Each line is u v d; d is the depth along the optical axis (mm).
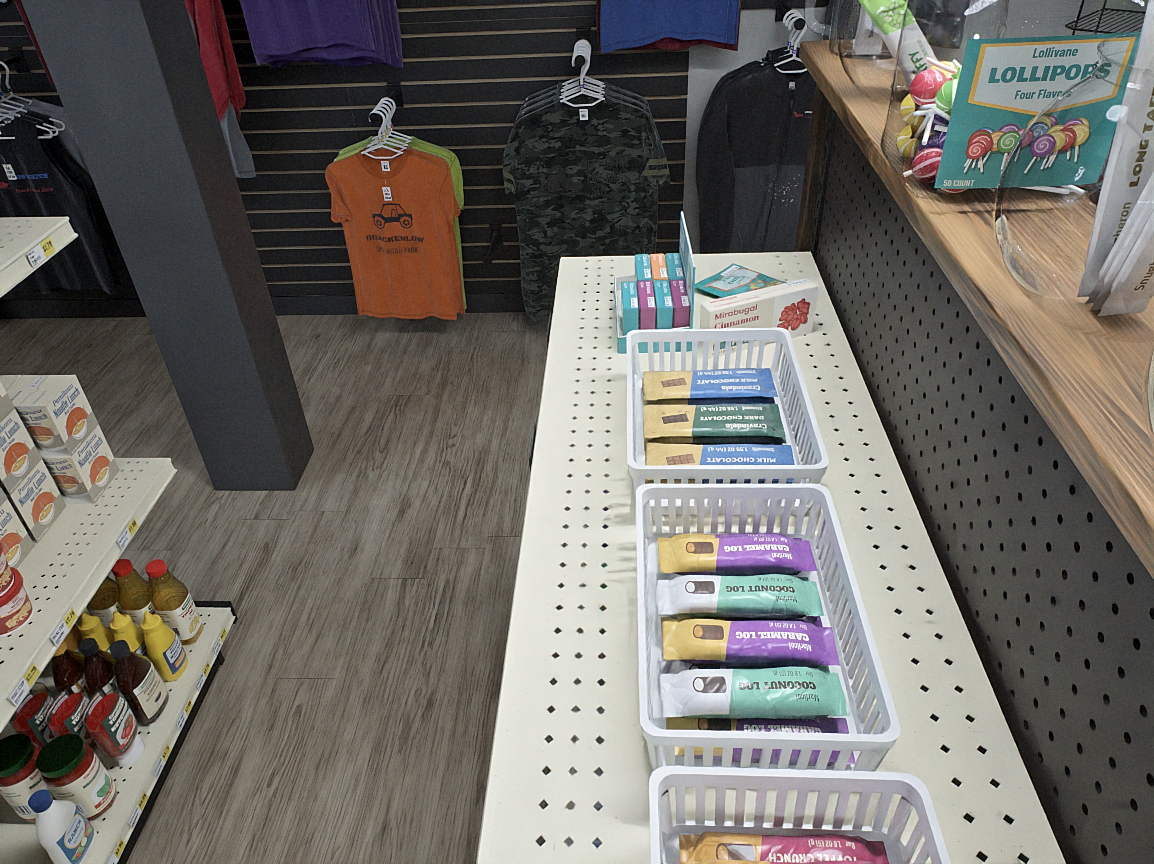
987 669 667
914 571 742
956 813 568
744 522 766
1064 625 550
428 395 3026
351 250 3063
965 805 572
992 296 565
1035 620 589
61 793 1493
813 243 1248
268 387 2438
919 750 605
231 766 1875
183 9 1988
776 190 2837
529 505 837
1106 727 504
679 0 2559
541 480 868
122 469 1664
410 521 2492
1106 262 522
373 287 3130
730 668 639
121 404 3073
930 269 787
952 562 737
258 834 1747
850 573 658
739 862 504
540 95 2861
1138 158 505
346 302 3510
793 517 805
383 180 2877
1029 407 595
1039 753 587
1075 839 540
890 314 905
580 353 1064
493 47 2869
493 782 602
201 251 2152
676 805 548
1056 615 560
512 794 594
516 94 2957
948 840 554
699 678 609
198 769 1874
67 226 1387
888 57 1067
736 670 614
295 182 3197
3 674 1274
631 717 638
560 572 762
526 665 682
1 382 1520
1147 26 475
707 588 678
